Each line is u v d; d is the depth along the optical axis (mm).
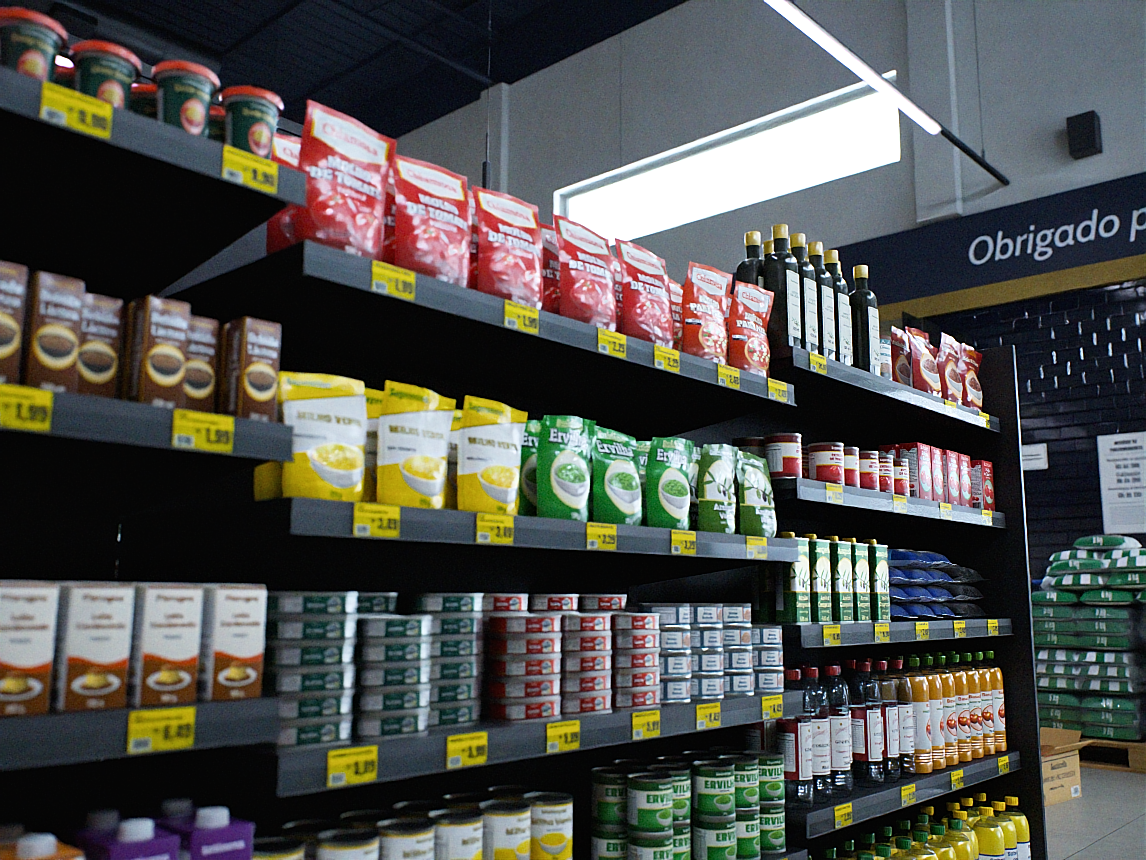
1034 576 7859
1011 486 2759
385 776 1197
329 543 1647
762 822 1833
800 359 2023
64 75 1141
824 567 2052
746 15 10404
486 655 1444
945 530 2858
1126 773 5308
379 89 14652
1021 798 2647
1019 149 8344
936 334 8554
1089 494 7665
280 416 1253
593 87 11776
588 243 1657
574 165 11832
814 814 1887
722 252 10247
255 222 1238
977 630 2539
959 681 2495
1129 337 7610
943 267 8608
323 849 1188
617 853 1633
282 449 1140
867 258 9097
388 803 1680
